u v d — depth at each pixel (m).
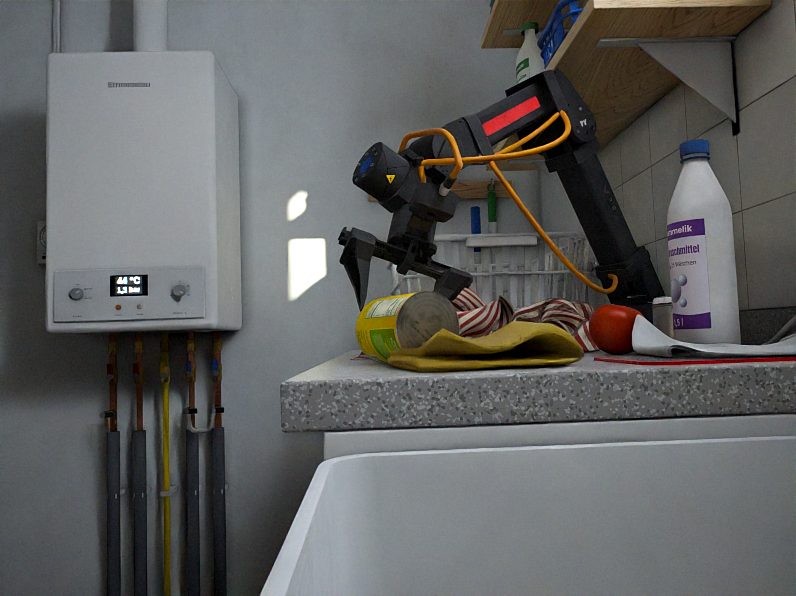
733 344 0.720
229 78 2.144
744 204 0.965
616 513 0.436
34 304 2.068
